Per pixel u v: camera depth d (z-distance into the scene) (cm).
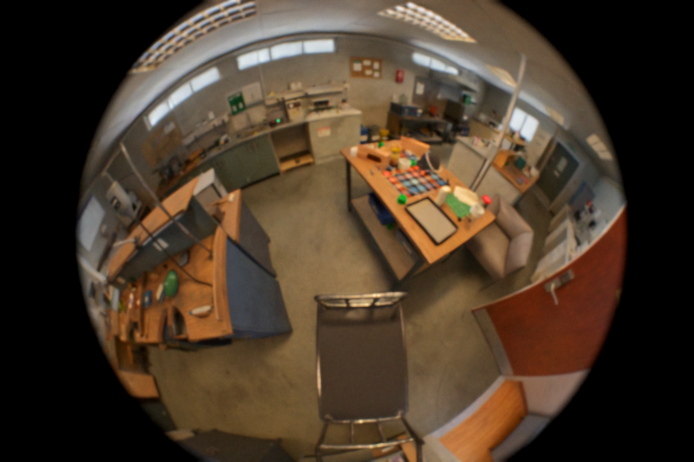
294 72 156.5
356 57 161.7
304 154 297.2
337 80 195.0
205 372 77.0
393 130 283.0
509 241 121.7
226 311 51.6
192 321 43.3
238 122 181.6
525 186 117.3
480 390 69.7
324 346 95.2
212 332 43.0
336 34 112.7
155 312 37.6
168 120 87.8
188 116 113.9
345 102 212.0
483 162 150.9
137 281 40.1
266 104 173.7
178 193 48.3
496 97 237.7
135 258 37.2
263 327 79.0
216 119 143.1
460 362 97.1
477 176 174.1
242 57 95.6
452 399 73.0
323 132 224.7
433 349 110.4
